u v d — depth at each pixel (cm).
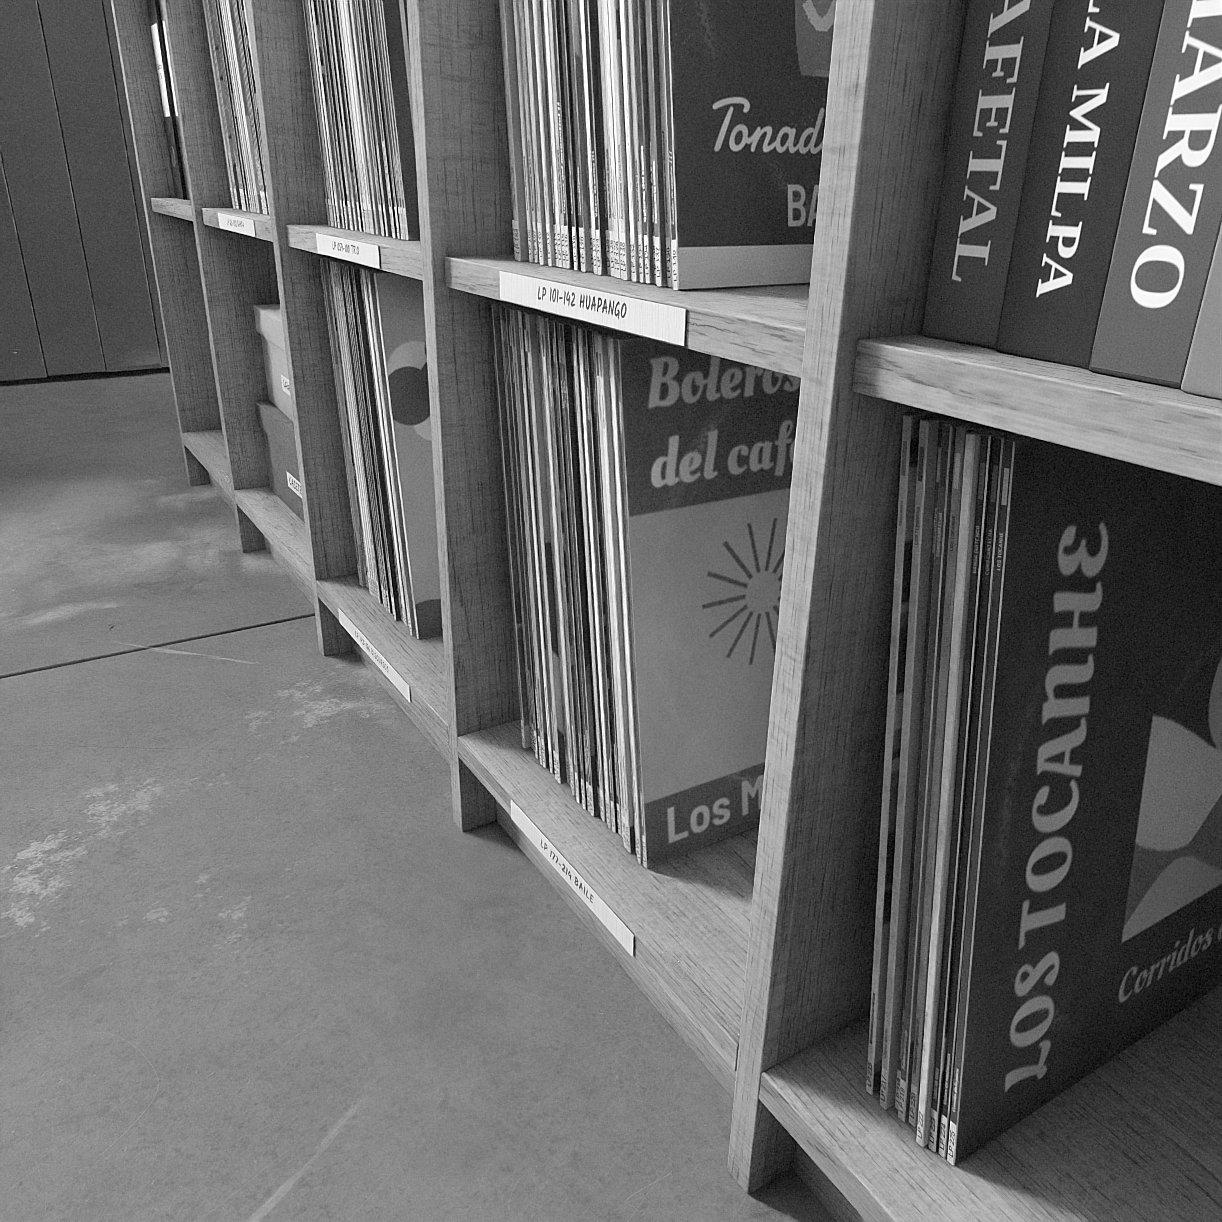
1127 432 27.0
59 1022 61.3
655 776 60.6
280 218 89.7
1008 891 40.5
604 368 54.4
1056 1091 47.0
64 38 211.9
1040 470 34.9
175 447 183.9
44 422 199.2
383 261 71.2
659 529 56.7
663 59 45.1
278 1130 54.8
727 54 45.6
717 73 45.6
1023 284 31.1
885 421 36.8
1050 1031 45.2
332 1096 56.8
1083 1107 46.7
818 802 42.9
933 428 36.3
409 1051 59.8
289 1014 62.2
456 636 72.7
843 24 31.3
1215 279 25.6
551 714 69.2
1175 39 25.6
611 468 56.1
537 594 68.0
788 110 48.0
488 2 58.4
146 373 246.5
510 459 67.6
